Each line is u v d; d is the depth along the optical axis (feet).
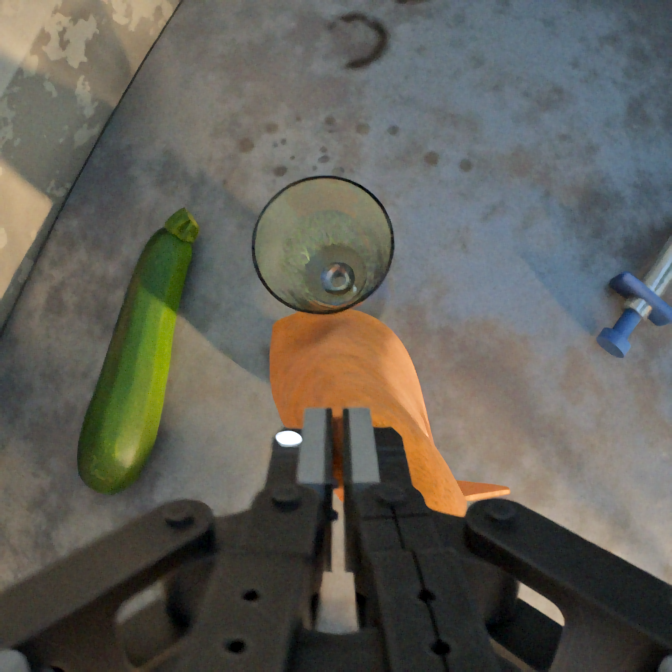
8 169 1.193
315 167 1.314
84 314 1.423
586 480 1.211
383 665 0.227
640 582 0.250
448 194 1.260
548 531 0.294
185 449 1.376
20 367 1.458
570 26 1.200
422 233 1.272
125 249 1.402
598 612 0.242
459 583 0.242
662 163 1.169
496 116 1.239
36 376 1.449
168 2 1.343
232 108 1.350
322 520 0.346
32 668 0.248
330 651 0.237
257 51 1.340
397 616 0.227
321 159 1.312
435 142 1.264
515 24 1.224
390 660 0.208
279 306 1.331
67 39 1.124
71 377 1.430
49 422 1.443
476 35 1.242
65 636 0.259
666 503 1.176
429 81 1.264
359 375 0.636
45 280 1.444
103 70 1.289
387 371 0.795
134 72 1.398
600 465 1.205
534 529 0.297
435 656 0.206
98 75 1.283
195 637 0.222
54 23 1.063
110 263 1.410
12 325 1.463
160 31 1.389
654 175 1.173
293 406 0.694
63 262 1.434
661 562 1.177
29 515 1.457
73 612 0.260
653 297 1.100
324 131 1.310
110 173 1.410
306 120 1.317
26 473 1.457
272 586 0.248
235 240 1.349
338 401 0.522
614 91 1.185
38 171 1.287
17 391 1.460
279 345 1.171
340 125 1.303
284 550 0.297
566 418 1.219
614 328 1.146
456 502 0.526
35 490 1.452
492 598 0.308
